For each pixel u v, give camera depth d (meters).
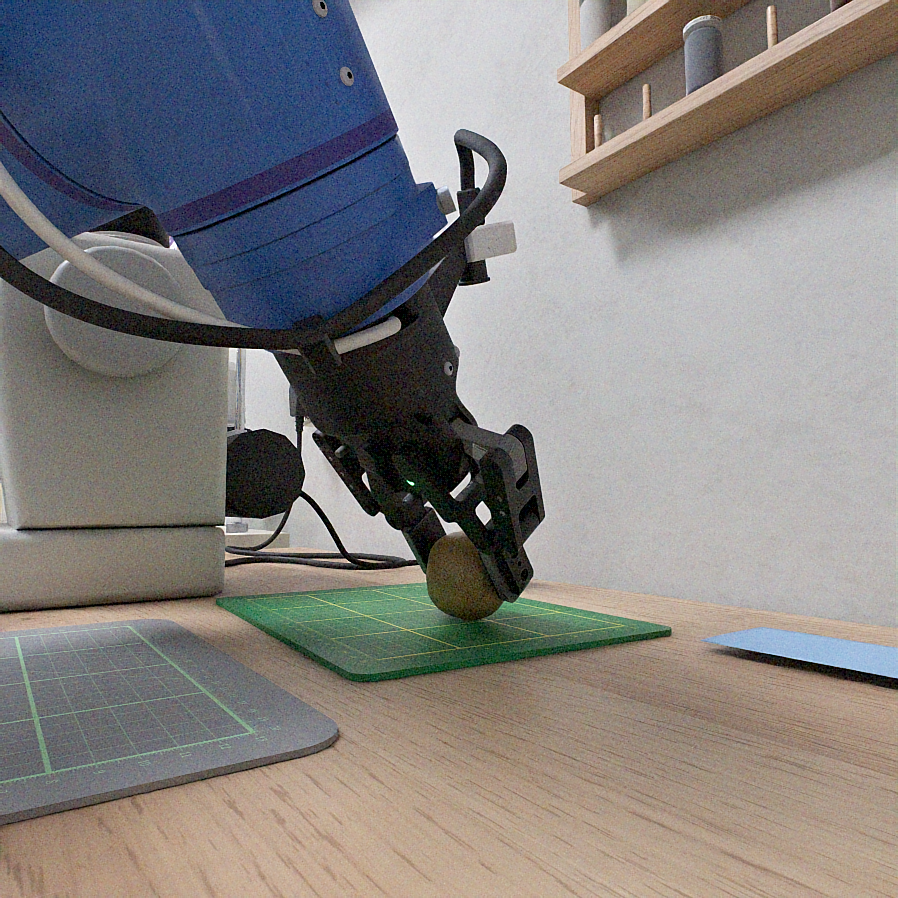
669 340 0.502
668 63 0.514
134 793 0.154
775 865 0.124
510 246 0.343
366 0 0.956
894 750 0.180
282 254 0.235
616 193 0.552
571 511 0.578
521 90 0.659
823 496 0.405
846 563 0.392
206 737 0.186
